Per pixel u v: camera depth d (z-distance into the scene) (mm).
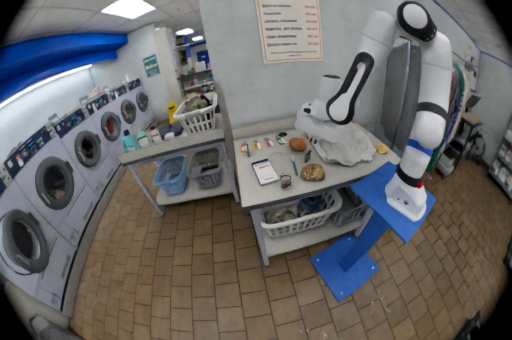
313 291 990
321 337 687
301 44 834
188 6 2610
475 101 968
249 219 1618
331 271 1074
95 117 1915
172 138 1262
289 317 861
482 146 1219
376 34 307
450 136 772
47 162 922
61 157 1189
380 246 1123
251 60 869
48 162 938
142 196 2046
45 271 522
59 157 1153
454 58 814
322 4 675
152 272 1197
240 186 768
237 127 1069
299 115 705
